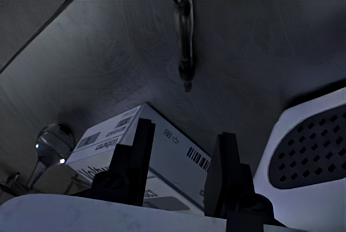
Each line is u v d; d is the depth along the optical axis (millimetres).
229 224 105
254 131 379
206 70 341
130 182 147
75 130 554
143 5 311
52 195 106
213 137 417
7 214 97
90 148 462
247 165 173
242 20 281
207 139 425
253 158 416
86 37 375
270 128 364
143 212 106
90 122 513
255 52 300
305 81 300
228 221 106
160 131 421
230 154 163
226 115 378
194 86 365
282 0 252
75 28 371
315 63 281
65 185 4115
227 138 174
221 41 306
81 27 366
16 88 534
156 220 104
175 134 431
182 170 427
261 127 369
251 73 320
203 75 347
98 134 474
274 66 302
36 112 567
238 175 150
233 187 146
